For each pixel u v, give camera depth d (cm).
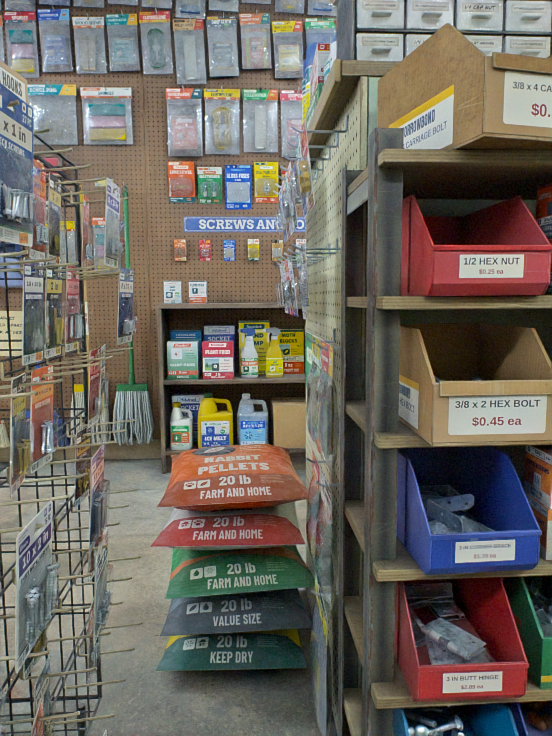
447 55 67.7
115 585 186.9
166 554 209.3
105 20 303.3
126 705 131.8
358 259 92.7
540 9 93.5
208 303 303.7
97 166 311.6
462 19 93.3
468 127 64.2
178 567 139.5
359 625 90.0
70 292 87.3
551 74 62.6
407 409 75.0
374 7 92.0
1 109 51.2
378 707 73.8
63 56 299.6
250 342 307.2
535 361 70.8
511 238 75.1
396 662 80.9
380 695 74.2
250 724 125.7
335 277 117.2
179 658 138.3
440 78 69.3
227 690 136.6
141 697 134.4
